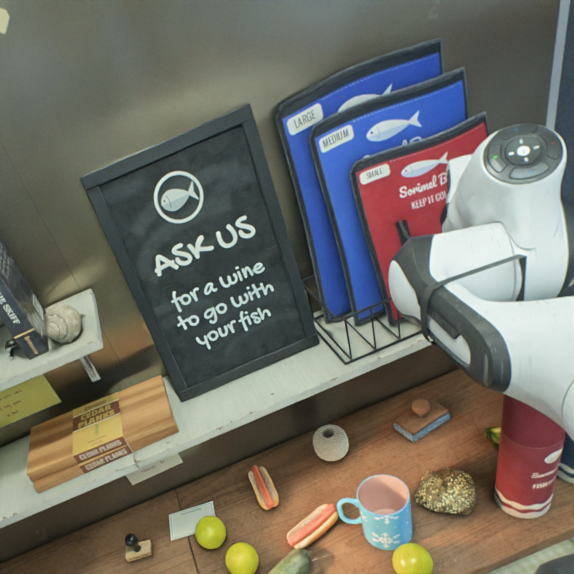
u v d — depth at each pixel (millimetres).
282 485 1181
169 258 871
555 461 840
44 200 816
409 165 830
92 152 792
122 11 697
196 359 953
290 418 1239
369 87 812
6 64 701
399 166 828
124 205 825
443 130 840
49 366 769
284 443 1275
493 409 1145
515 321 386
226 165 825
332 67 801
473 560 916
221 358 960
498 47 843
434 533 977
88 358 996
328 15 758
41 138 764
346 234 885
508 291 514
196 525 1104
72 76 728
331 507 1048
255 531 1112
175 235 857
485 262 508
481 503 991
